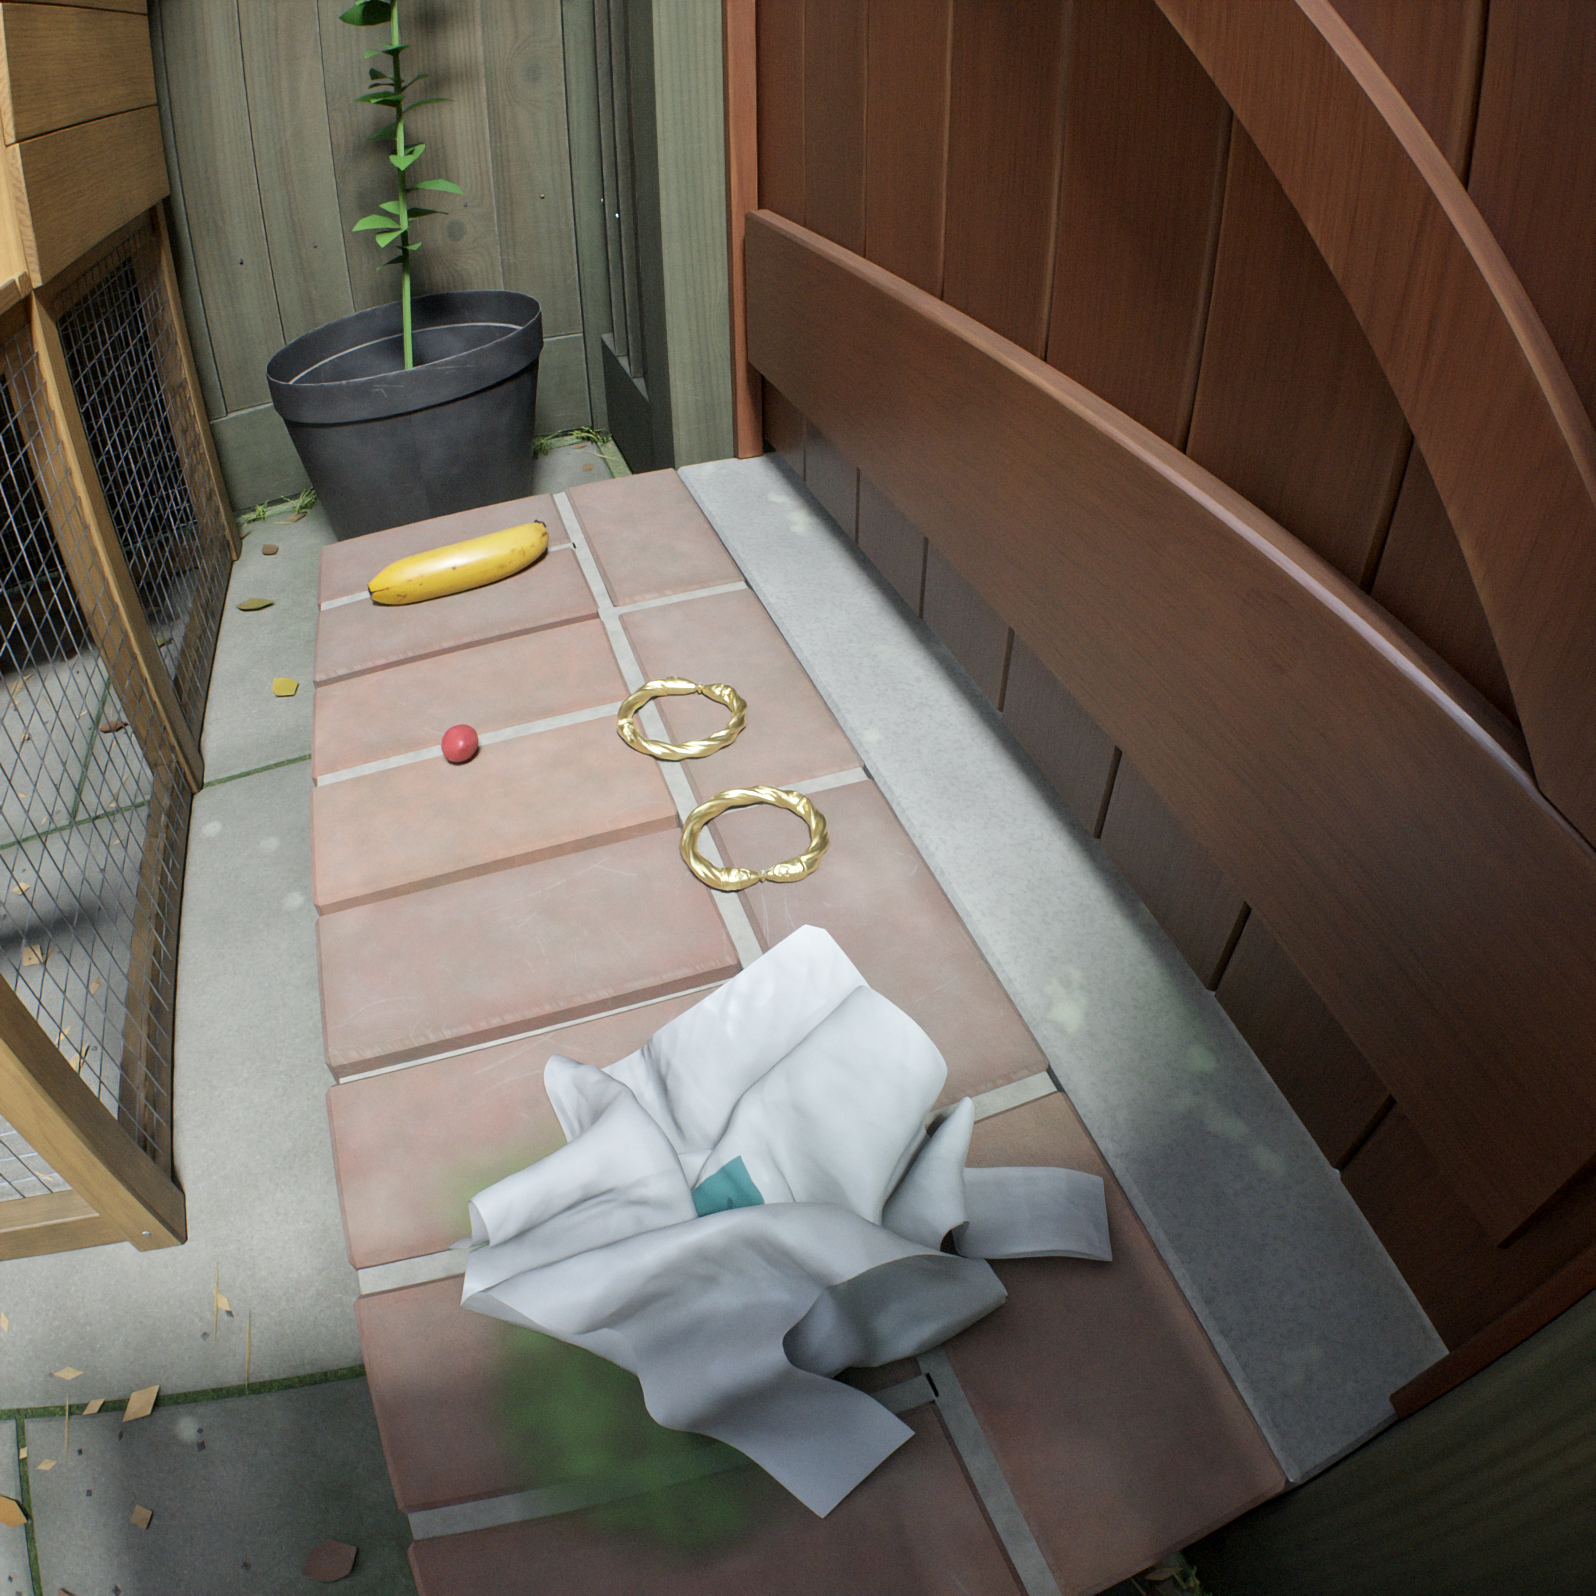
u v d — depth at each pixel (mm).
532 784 612
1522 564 233
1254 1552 356
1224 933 457
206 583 1041
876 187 575
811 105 620
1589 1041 239
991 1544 316
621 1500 329
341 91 935
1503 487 232
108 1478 424
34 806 841
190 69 830
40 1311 494
